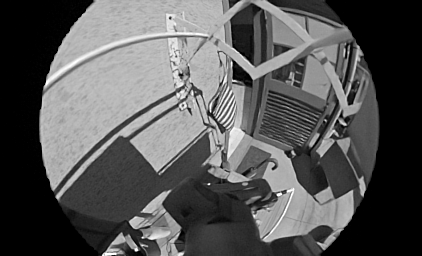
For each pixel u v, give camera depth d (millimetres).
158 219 333
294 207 737
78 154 78
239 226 63
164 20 128
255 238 50
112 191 150
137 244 101
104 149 133
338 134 1421
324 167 741
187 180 108
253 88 1345
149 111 208
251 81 1561
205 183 511
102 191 124
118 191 167
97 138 116
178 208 96
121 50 102
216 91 397
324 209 473
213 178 532
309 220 488
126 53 113
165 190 339
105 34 60
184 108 296
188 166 420
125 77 135
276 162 430
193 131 369
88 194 86
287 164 1278
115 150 157
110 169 148
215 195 108
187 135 349
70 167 58
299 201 771
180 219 91
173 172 349
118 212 160
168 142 288
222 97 383
